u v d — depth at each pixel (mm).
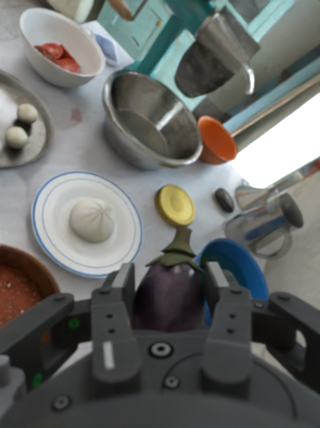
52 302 117
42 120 508
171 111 670
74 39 595
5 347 88
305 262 646
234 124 1998
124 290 133
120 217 505
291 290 616
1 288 313
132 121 653
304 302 112
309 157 1715
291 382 73
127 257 469
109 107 502
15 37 1748
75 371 79
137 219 516
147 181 602
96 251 456
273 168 1851
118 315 96
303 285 600
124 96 626
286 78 1890
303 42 1916
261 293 550
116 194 514
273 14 1557
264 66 2095
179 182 662
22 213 419
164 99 659
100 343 81
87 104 598
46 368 106
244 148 1888
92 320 94
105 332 87
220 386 63
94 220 427
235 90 2278
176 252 170
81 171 489
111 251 465
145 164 572
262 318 115
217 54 627
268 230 597
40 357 102
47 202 429
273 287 667
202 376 67
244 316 94
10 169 438
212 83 665
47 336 317
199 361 82
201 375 68
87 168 524
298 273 637
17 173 441
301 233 737
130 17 671
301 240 716
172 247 172
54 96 554
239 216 650
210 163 723
